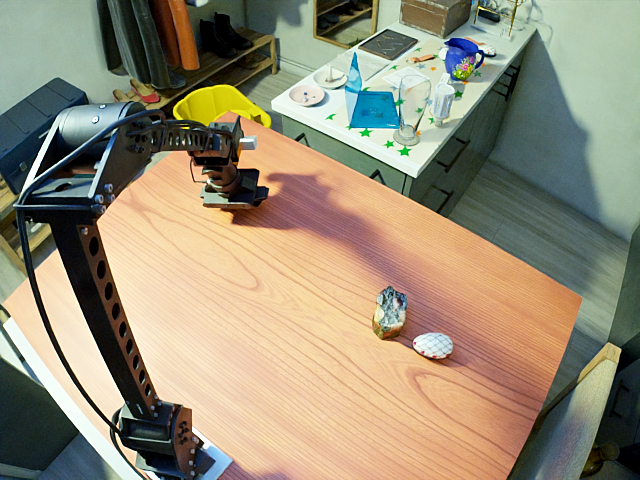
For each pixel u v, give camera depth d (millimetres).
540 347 781
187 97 1953
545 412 938
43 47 1638
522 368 756
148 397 483
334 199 1005
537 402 713
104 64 2011
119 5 1542
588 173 1926
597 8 1367
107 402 707
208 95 2020
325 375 757
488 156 2214
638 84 1452
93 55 1917
